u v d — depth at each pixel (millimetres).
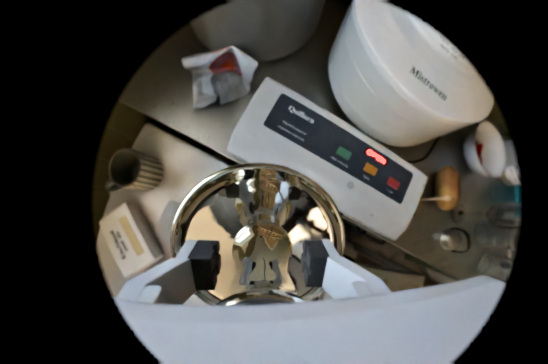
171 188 414
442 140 487
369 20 236
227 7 237
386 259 896
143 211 402
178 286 68
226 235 141
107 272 380
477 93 258
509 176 490
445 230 484
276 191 138
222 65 367
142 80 352
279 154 322
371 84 287
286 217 147
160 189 409
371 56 252
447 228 490
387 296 55
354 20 250
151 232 399
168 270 63
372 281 71
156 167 377
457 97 253
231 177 127
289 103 324
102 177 452
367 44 245
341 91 364
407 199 366
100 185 454
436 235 483
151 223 405
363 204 352
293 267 162
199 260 74
